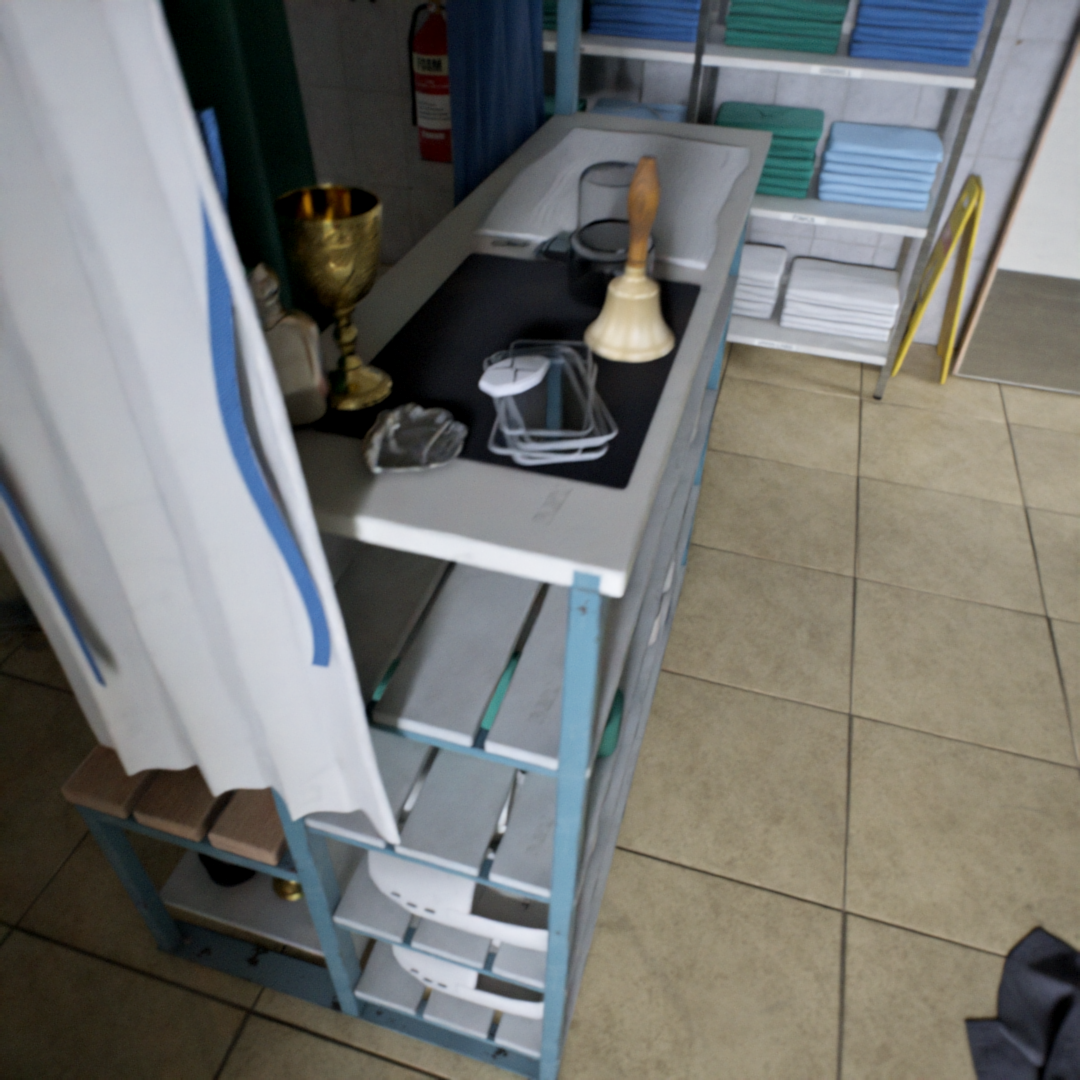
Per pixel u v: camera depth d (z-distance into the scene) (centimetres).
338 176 314.1
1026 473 234.5
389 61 283.2
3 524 63.8
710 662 180.3
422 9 261.6
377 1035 124.6
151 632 65.7
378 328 80.2
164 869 143.1
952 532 214.6
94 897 139.2
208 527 56.6
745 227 139.3
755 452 239.3
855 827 151.8
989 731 168.3
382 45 280.7
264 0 64.3
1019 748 165.4
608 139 125.3
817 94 253.9
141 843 146.5
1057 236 240.2
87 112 40.2
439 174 302.5
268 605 62.4
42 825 148.6
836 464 235.8
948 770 161.3
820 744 165.1
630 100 269.6
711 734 166.3
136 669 73.9
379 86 289.3
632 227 71.7
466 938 103.6
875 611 192.8
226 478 54.8
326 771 75.6
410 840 89.1
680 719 168.9
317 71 292.1
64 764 158.0
